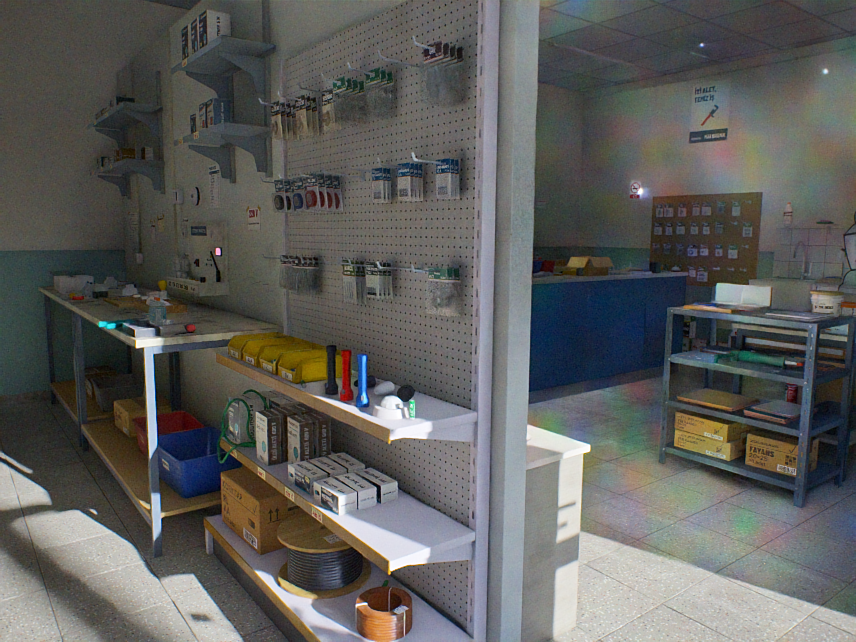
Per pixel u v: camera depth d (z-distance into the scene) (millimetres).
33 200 4575
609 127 7614
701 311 3327
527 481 1862
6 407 4573
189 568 2413
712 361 3354
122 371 5053
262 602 2144
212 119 2701
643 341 5531
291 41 2512
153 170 3966
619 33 5578
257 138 2692
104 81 4763
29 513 2865
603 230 7786
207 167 3367
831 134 5746
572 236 8028
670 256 7072
